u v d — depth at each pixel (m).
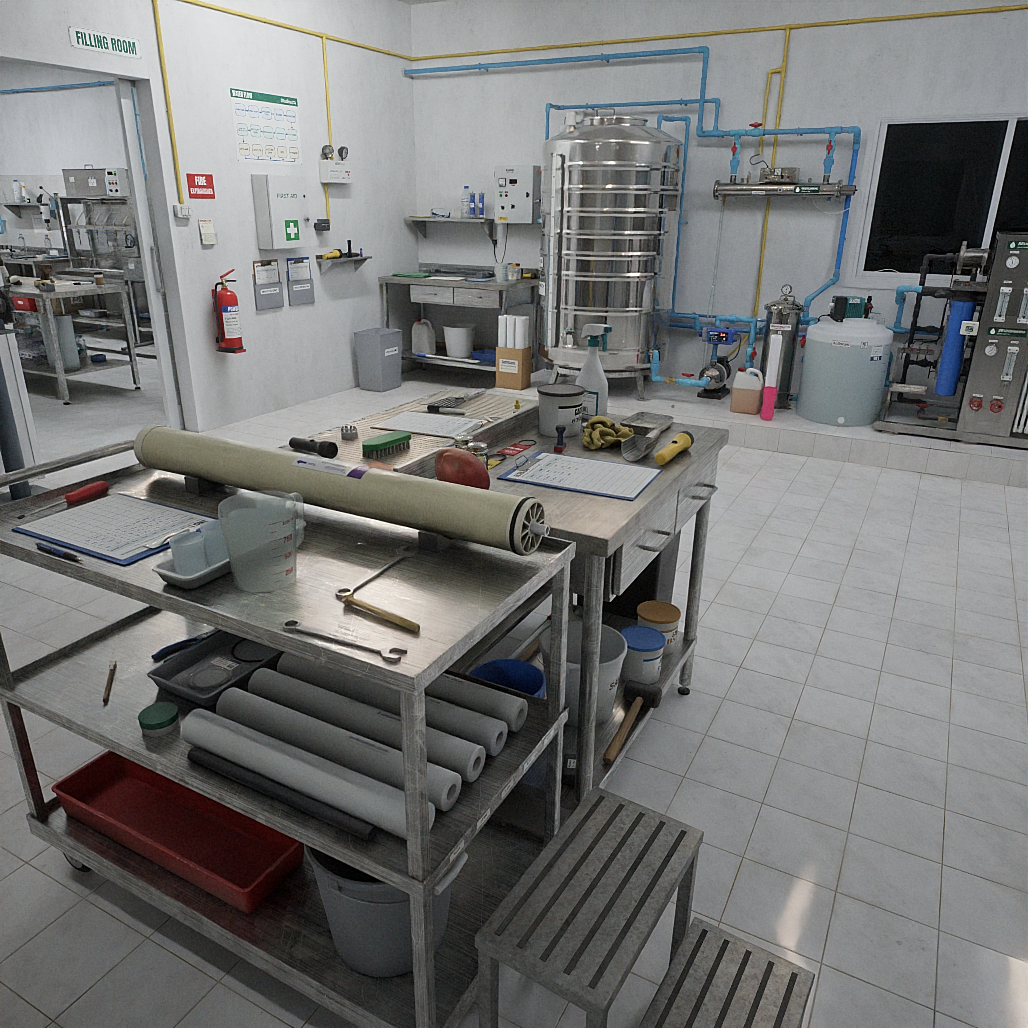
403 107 6.410
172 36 4.531
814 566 3.384
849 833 1.949
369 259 6.389
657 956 1.625
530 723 1.528
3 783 2.085
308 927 1.494
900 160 5.053
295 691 1.519
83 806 1.680
